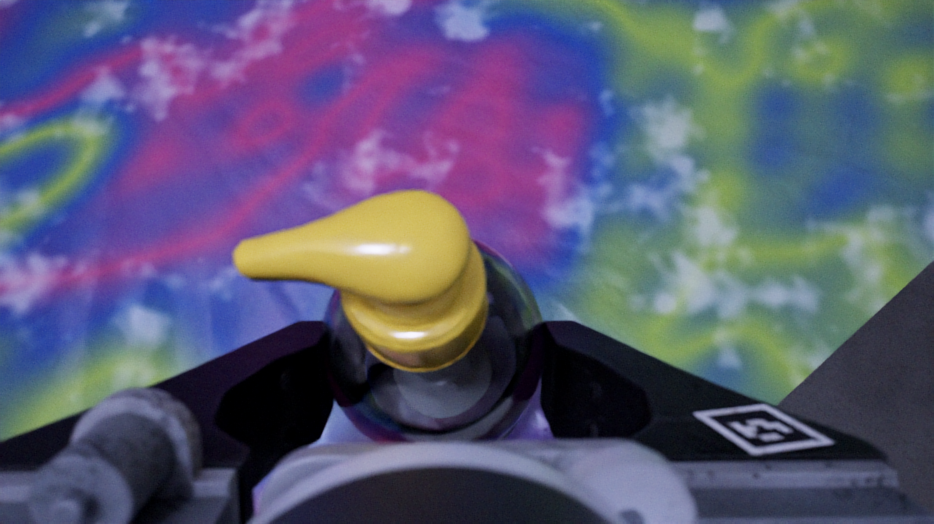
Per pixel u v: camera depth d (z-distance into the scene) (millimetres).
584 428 147
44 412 250
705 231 271
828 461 97
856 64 297
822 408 994
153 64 303
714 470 93
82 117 294
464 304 116
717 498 89
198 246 272
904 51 299
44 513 74
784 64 298
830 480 93
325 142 288
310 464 71
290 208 277
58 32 310
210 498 88
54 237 274
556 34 306
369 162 284
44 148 289
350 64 302
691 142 285
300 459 71
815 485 93
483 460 64
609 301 261
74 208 279
